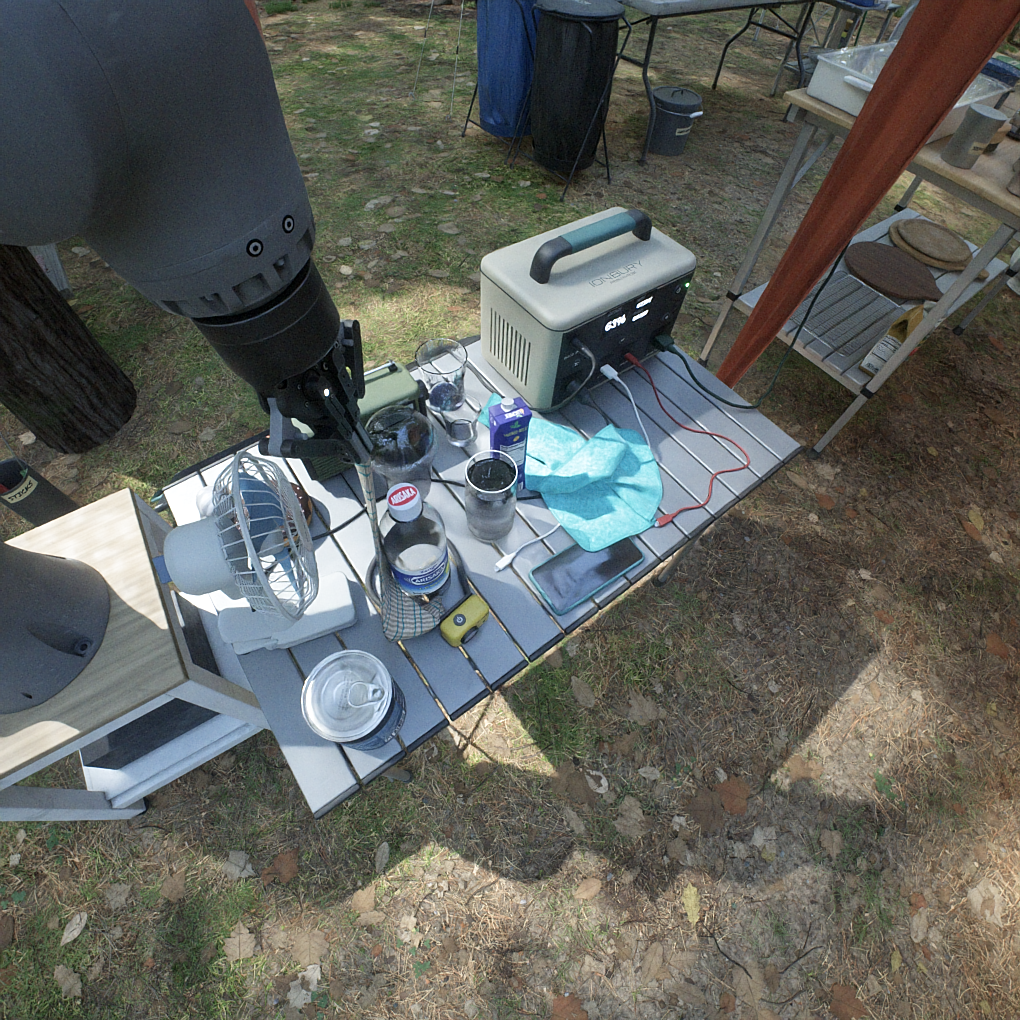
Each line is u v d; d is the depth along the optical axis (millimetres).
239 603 642
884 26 2923
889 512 1496
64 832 978
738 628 1282
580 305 678
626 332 776
